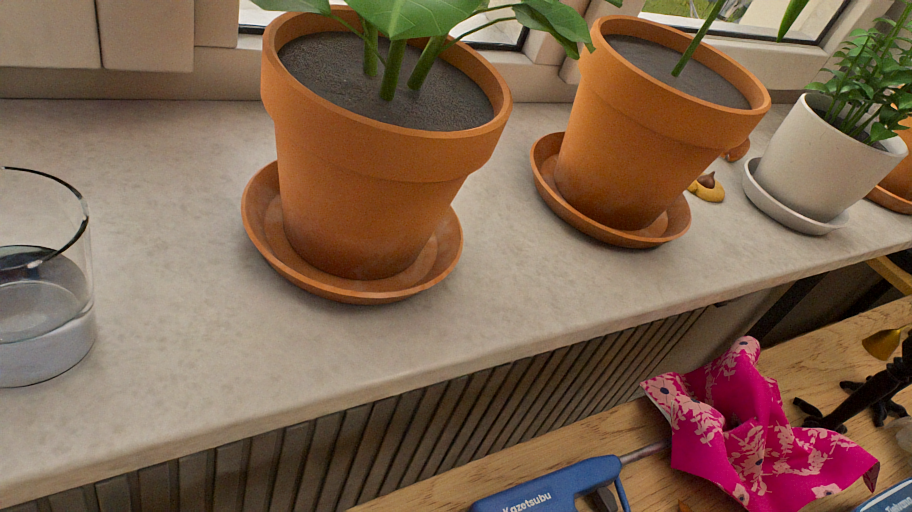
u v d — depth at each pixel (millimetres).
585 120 508
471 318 422
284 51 354
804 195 647
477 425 853
